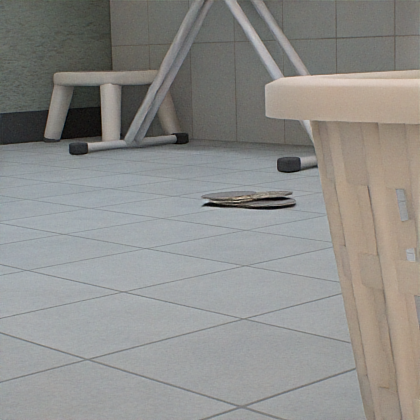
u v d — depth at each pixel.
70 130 3.639
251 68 3.257
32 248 1.587
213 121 3.404
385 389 0.536
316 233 1.648
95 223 1.805
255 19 3.221
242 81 3.291
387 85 0.470
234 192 2.007
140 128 3.157
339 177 0.521
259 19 3.209
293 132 3.164
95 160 2.875
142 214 1.891
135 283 1.326
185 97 3.486
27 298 1.261
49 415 0.849
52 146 3.355
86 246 1.591
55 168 2.700
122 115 3.731
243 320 1.130
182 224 1.769
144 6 3.579
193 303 1.212
